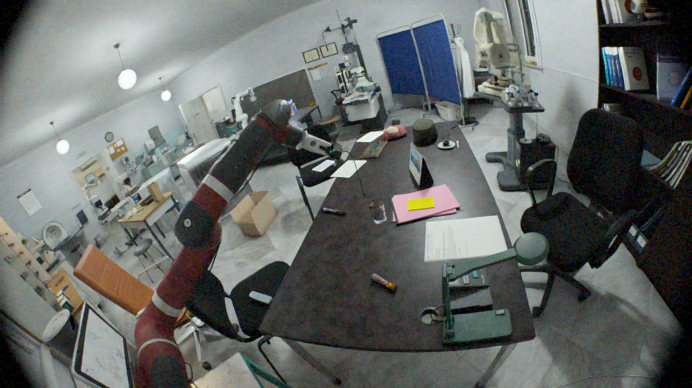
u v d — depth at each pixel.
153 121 6.167
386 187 1.260
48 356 0.527
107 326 0.359
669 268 0.533
